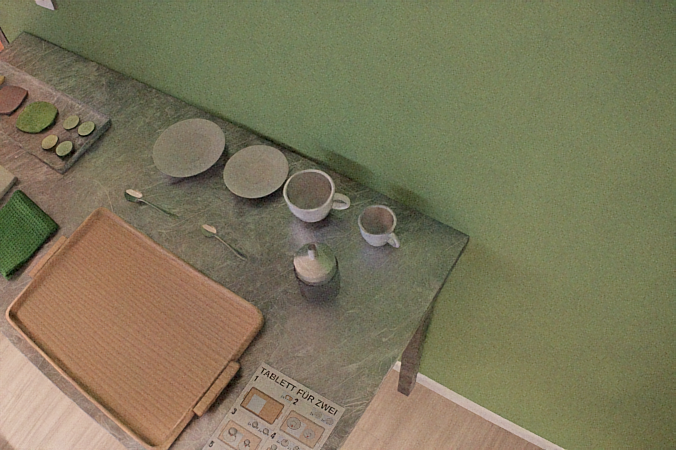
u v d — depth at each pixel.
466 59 0.672
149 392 0.862
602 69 0.557
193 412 0.830
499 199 0.840
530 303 1.008
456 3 0.615
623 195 0.672
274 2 0.795
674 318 0.775
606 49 0.535
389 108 0.833
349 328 0.896
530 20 0.571
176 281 0.967
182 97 1.196
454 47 0.669
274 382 0.860
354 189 1.038
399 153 0.904
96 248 1.020
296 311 0.922
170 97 1.220
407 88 0.777
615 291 0.826
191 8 0.923
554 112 0.648
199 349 0.895
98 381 0.879
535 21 0.568
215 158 1.087
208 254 0.996
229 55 0.969
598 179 0.682
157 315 0.935
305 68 0.876
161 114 1.195
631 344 0.902
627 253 0.746
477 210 0.895
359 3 0.704
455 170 0.852
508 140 0.734
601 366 1.020
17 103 1.270
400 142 0.881
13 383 1.833
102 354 0.905
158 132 1.167
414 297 0.913
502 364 1.284
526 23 0.577
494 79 0.669
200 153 1.113
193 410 0.822
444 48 0.680
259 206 1.040
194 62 1.055
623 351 0.933
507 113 0.699
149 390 0.864
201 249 1.003
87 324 0.937
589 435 1.308
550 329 1.034
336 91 0.876
